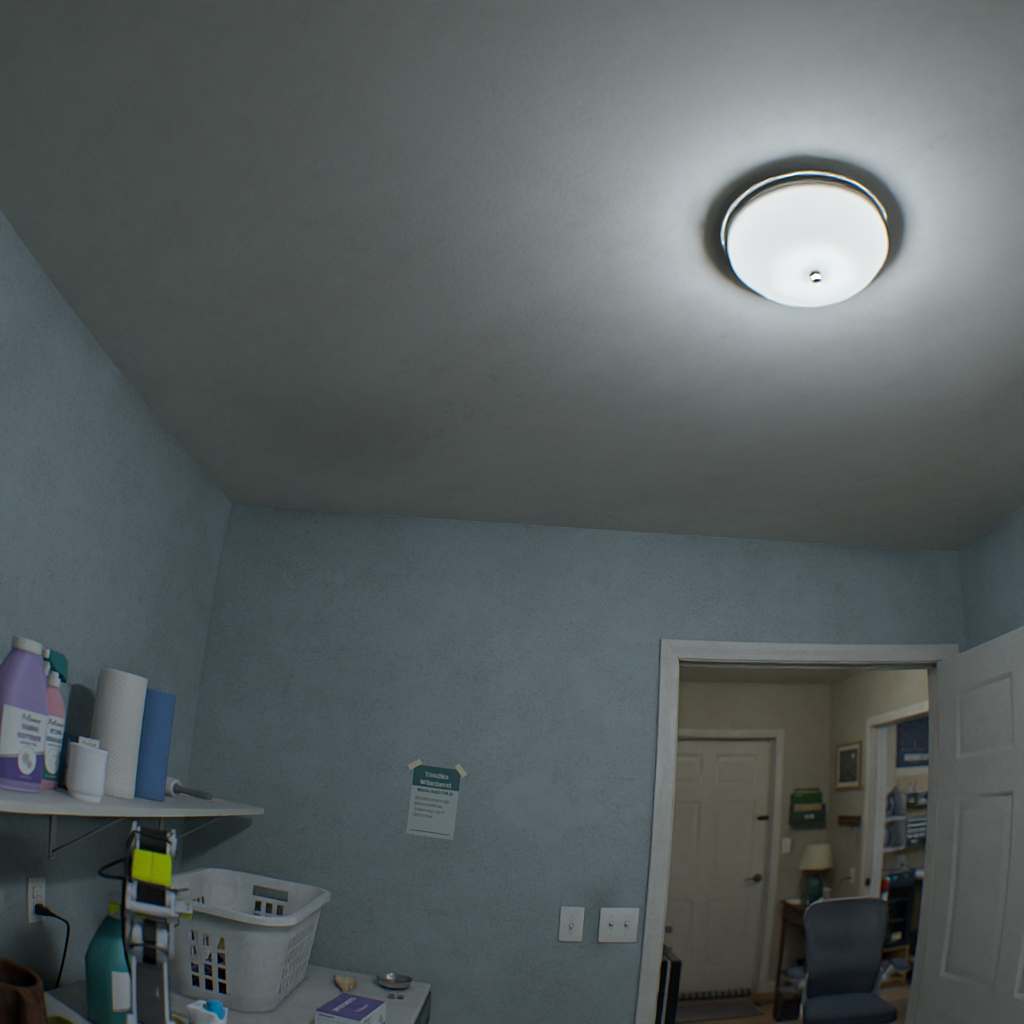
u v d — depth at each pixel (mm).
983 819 1661
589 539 2305
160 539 1843
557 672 2148
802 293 1053
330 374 1548
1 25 614
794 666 2185
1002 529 1992
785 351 1337
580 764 2044
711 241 1080
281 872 1900
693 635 2189
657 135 889
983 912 1514
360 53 778
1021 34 572
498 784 2021
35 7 606
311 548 2289
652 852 1925
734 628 2196
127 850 917
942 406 1437
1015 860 1443
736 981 4297
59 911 1201
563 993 1772
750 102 808
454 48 773
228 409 1719
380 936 1836
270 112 867
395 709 2102
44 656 1100
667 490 2000
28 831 1148
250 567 2263
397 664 2153
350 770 2029
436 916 1865
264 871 1898
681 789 4883
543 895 1894
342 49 770
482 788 2016
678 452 1782
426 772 2031
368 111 875
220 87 813
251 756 2034
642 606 2224
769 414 1568
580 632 2194
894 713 3933
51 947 1132
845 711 4716
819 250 954
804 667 2183
